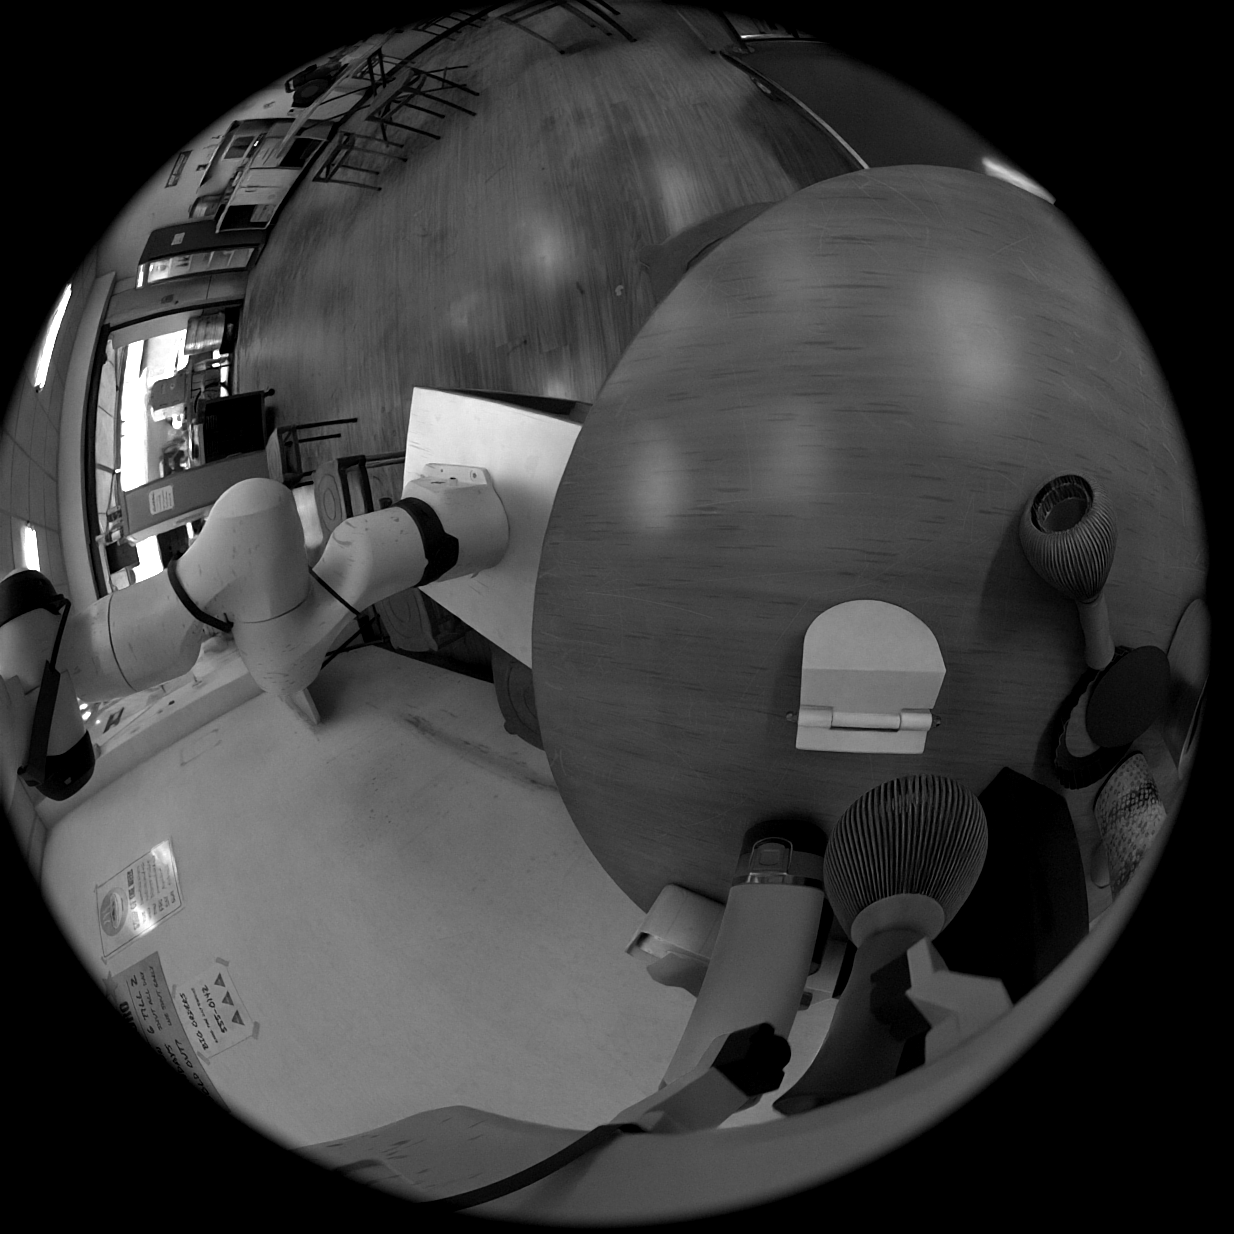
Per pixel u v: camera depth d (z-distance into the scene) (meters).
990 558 0.138
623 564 0.271
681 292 0.177
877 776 0.216
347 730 1.310
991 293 0.072
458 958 0.516
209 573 0.234
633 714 0.316
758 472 0.201
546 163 0.686
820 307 0.142
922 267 0.093
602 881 0.695
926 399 0.132
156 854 0.498
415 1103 0.181
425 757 1.149
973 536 0.141
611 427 0.237
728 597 0.239
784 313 0.154
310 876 0.656
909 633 0.155
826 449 0.175
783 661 0.232
